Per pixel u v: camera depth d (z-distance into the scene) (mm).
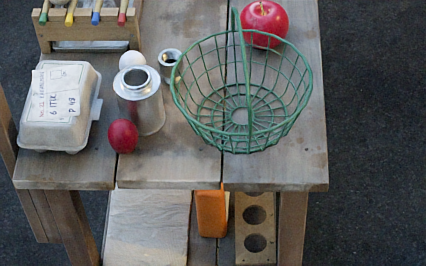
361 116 1929
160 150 1202
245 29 1228
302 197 1252
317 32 1340
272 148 1195
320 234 1732
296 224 1313
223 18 1370
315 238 1726
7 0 2248
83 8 1275
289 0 1391
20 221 1785
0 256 1730
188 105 1254
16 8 2224
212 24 1362
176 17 1377
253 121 1223
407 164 1835
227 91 1268
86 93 1191
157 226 1536
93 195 1822
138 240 1516
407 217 1747
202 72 1295
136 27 1282
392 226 1734
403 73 2009
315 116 1229
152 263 1481
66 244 1396
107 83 1290
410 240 1710
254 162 1181
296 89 1215
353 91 1979
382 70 2018
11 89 2034
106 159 1196
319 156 1182
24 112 1162
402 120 1915
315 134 1208
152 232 1528
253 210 1554
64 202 1291
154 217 1549
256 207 1558
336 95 1973
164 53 1257
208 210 1440
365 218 1751
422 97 1957
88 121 1190
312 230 1739
